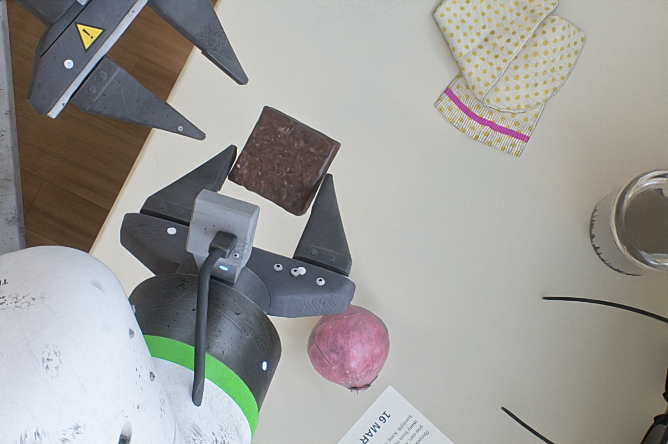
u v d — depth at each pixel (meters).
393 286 1.015
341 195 1.024
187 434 0.567
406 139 1.030
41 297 0.449
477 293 1.014
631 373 1.006
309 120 1.031
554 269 1.016
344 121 1.031
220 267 0.645
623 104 1.033
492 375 1.006
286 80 1.036
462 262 1.017
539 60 1.015
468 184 1.025
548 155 1.028
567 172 1.026
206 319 0.585
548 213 1.022
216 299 0.629
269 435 1.000
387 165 1.027
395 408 1.002
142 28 1.800
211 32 0.742
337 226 0.738
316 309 0.701
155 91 1.788
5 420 0.442
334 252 0.720
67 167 1.775
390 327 1.011
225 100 1.033
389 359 1.007
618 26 1.041
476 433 1.000
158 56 1.794
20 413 0.442
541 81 1.025
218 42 0.745
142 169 1.026
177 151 1.028
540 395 1.004
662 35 1.040
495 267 1.017
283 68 1.037
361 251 1.018
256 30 1.041
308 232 0.730
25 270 0.461
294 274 0.695
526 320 1.011
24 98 1.787
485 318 1.012
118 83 0.720
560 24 1.007
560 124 1.031
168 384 0.581
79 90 0.710
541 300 1.013
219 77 1.036
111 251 1.018
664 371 1.006
